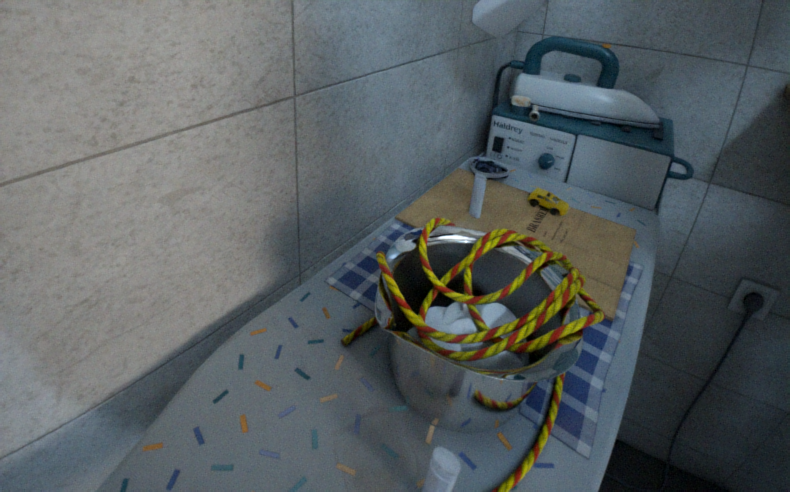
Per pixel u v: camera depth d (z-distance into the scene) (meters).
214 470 0.257
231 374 0.338
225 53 0.348
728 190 0.670
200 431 0.286
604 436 0.267
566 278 0.298
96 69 0.271
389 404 0.312
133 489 0.237
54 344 0.284
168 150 0.328
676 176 0.602
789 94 0.543
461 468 0.258
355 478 0.255
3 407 0.257
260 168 0.411
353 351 0.364
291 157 0.442
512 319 0.328
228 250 0.404
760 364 0.645
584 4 0.798
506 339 0.275
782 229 0.604
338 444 0.280
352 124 0.513
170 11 0.302
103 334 0.316
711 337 0.723
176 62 0.316
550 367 0.231
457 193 0.630
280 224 0.455
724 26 0.627
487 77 0.837
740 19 0.605
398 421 0.297
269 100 0.399
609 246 0.490
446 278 0.350
